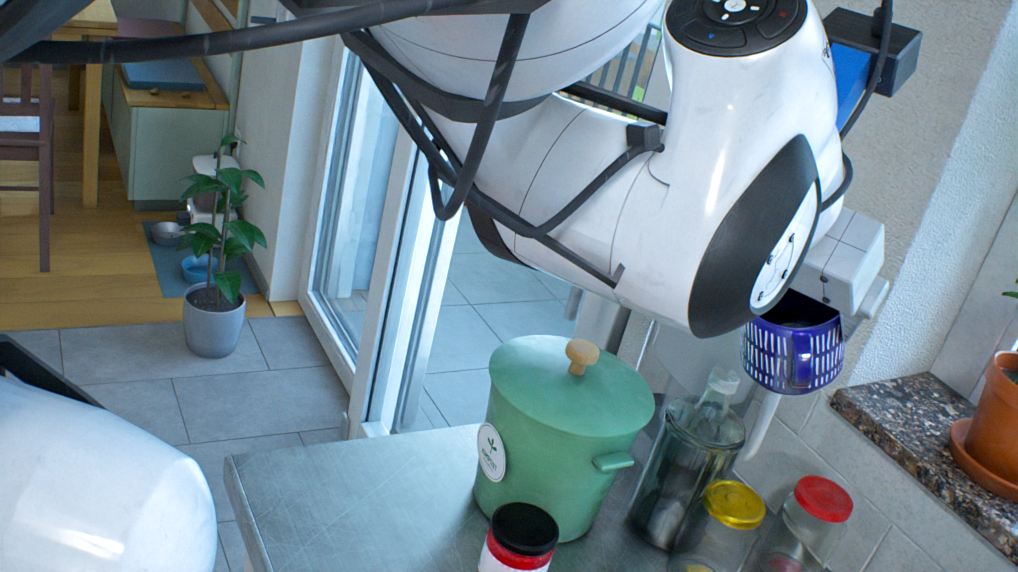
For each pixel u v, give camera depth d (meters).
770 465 1.025
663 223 0.402
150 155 3.185
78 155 3.625
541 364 0.871
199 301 2.541
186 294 2.551
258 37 0.177
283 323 2.838
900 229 0.867
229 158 3.142
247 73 3.118
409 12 0.186
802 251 0.439
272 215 2.866
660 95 1.194
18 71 4.401
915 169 0.847
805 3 0.394
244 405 2.413
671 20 0.410
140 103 3.068
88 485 0.312
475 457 0.992
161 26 3.916
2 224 2.961
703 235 0.392
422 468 0.953
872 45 0.542
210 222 3.106
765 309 0.430
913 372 1.002
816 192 0.429
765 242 0.394
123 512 0.312
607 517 0.949
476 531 0.884
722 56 0.388
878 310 0.895
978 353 0.960
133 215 3.256
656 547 0.922
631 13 0.237
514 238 0.464
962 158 0.825
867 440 0.902
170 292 2.833
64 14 0.127
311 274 2.871
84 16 2.869
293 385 2.552
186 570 0.329
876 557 0.891
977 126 0.811
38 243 2.908
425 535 0.862
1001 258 0.931
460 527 0.884
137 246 3.054
